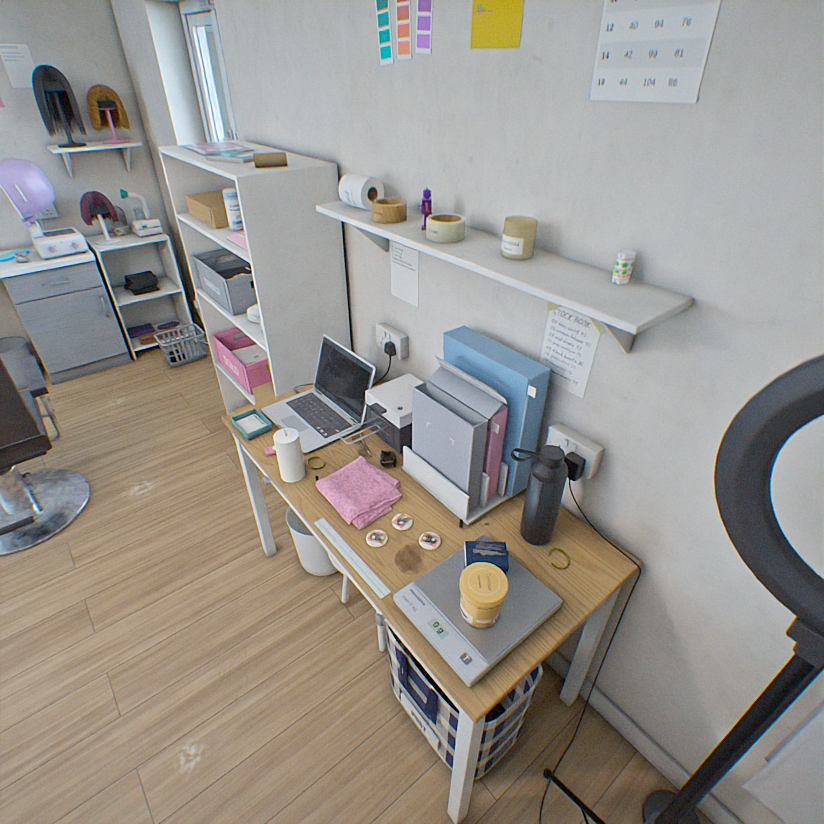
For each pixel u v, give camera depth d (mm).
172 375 3454
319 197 1717
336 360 1798
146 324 3864
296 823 1428
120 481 2587
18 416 1958
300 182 1651
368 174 1612
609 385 1183
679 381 1042
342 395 1792
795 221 791
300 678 1767
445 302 1544
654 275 1002
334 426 1729
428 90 1287
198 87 2822
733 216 856
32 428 2020
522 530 1327
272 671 1787
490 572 1089
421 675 1389
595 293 972
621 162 972
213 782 1509
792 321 844
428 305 1616
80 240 3058
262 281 1726
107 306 3298
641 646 1417
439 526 1377
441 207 1407
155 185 3536
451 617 1114
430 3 1182
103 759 1556
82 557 2191
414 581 1191
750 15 742
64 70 2967
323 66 1591
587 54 947
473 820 1435
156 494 2511
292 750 1581
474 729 1070
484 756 1398
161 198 3597
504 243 1127
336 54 1520
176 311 3997
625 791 1493
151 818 1434
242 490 2537
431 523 1386
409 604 1146
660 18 832
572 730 1631
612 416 1209
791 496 949
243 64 1986
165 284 3683
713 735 1324
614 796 1482
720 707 1271
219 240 1856
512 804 1467
